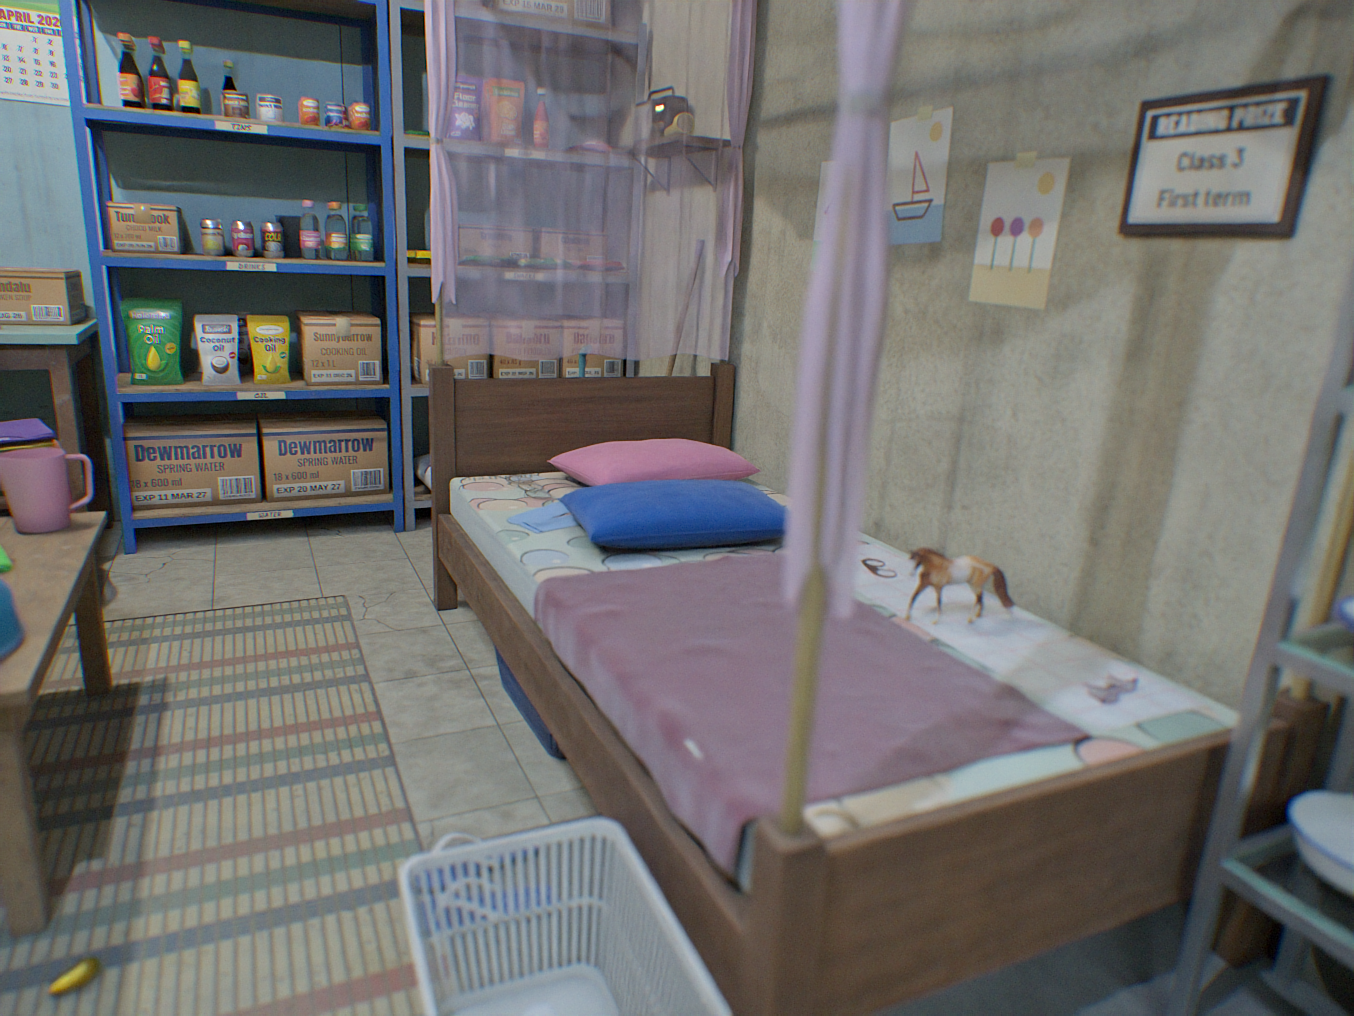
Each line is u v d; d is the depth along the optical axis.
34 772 1.780
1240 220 1.397
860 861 1.005
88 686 2.062
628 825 1.347
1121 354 1.619
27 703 1.378
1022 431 1.838
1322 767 1.358
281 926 1.416
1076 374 1.709
